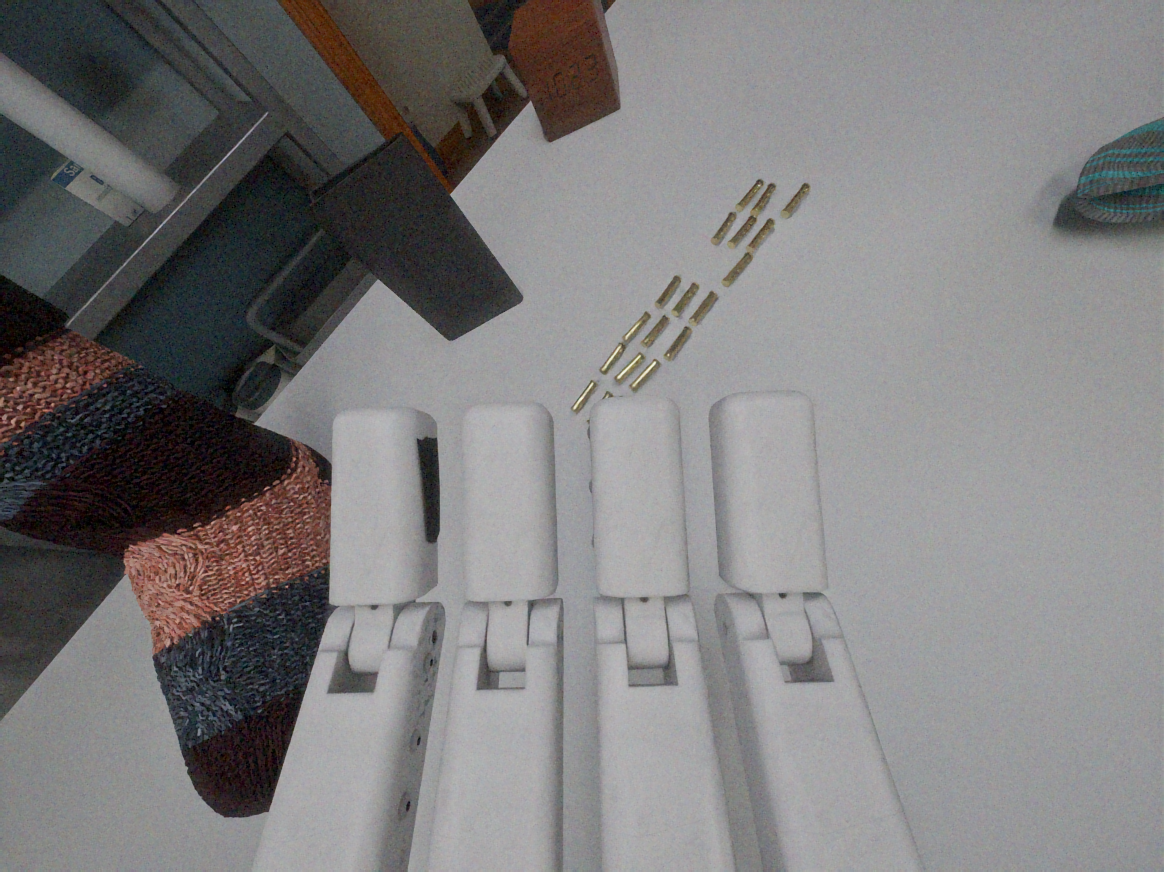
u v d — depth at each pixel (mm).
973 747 140
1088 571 146
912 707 150
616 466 54
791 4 359
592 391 267
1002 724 139
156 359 862
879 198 243
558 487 251
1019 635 146
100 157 526
